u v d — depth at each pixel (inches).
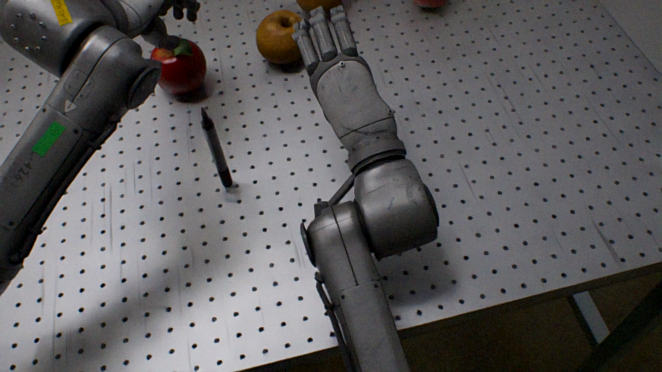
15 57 36.18
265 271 26.35
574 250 26.30
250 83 33.72
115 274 26.60
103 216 28.83
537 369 50.55
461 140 30.41
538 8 36.61
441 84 32.94
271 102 32.72
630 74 32.75
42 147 19.95
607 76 32.74
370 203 22.84
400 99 32.39
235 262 26.70
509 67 33.52
